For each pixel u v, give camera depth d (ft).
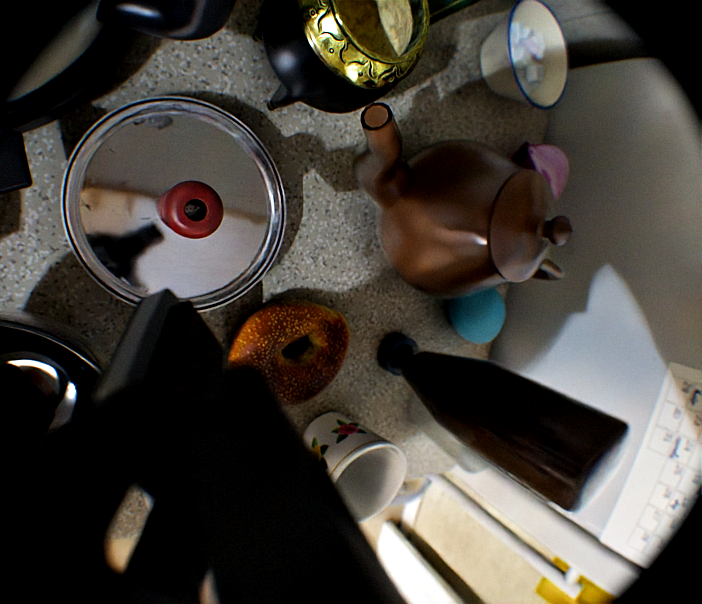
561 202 1.347
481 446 0.767
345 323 1.003
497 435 0.722
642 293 1.081
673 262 1.004
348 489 1.048
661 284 1.032
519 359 1.451
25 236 0.623
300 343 1.013
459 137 1.130
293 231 0.919
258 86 0.783
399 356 1.232
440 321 1.298
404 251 0.867
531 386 0.809
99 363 0.509
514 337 1.480
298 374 0.932
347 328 1.012
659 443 0.982
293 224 0.914
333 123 0.901
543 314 1.380
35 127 0.570
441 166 0.801
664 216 1.031
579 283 1.268
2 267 0.611
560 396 0.761
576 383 1.243
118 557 3.841
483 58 1.063
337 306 1.048
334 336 0.978
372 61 0.530
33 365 0.611
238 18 0.719
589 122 1.255
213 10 0.414
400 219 0.845
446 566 5.575
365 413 1.217
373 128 0.579
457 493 1.777
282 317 0.871
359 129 0.942
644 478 1.001
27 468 0.247
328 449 0.944
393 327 1.185
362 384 1.176
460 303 1.173
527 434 0.681
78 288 0.698
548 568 1.319
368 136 0.601
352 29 0.708
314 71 0.559
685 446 0.912
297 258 0.943
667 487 0.933
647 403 1.034
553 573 1.294
